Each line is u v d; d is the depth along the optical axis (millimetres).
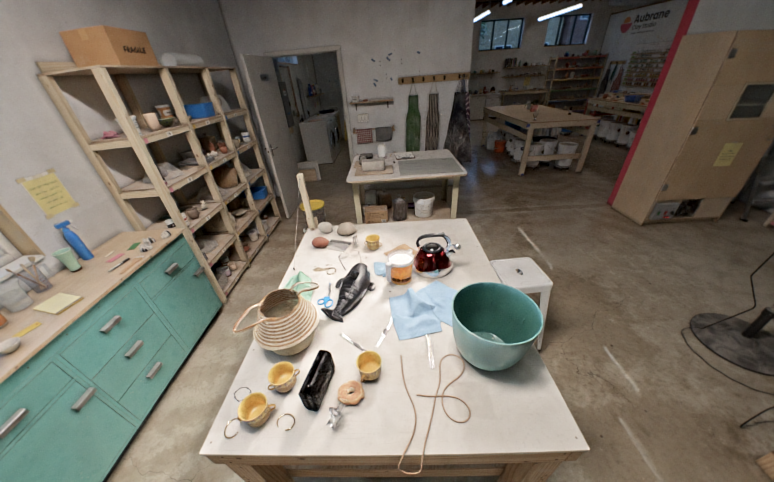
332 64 7865
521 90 9828
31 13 1514
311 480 1400
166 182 2016
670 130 2791
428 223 1993
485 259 1576
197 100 2955
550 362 1854
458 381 977
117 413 1469
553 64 9579
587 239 3067
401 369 1034
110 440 1418
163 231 1895
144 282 1691
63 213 1669
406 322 1215
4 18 1393
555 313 2210
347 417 901
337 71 7963
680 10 6560
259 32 3572
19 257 1571
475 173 5209
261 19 3492
